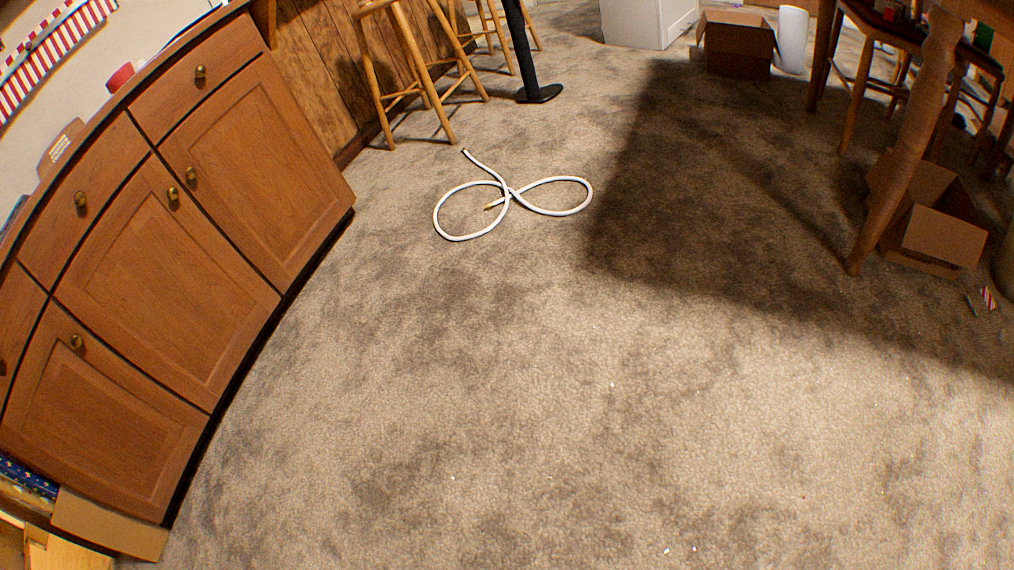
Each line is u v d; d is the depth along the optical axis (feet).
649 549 1.645
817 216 2.498
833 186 2.622
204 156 2.249
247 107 2.474
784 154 3.017
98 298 1.590
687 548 1.584
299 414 2.752
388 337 2.976
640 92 4.279
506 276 3.014
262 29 3.241
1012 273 1.114
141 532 1.956
